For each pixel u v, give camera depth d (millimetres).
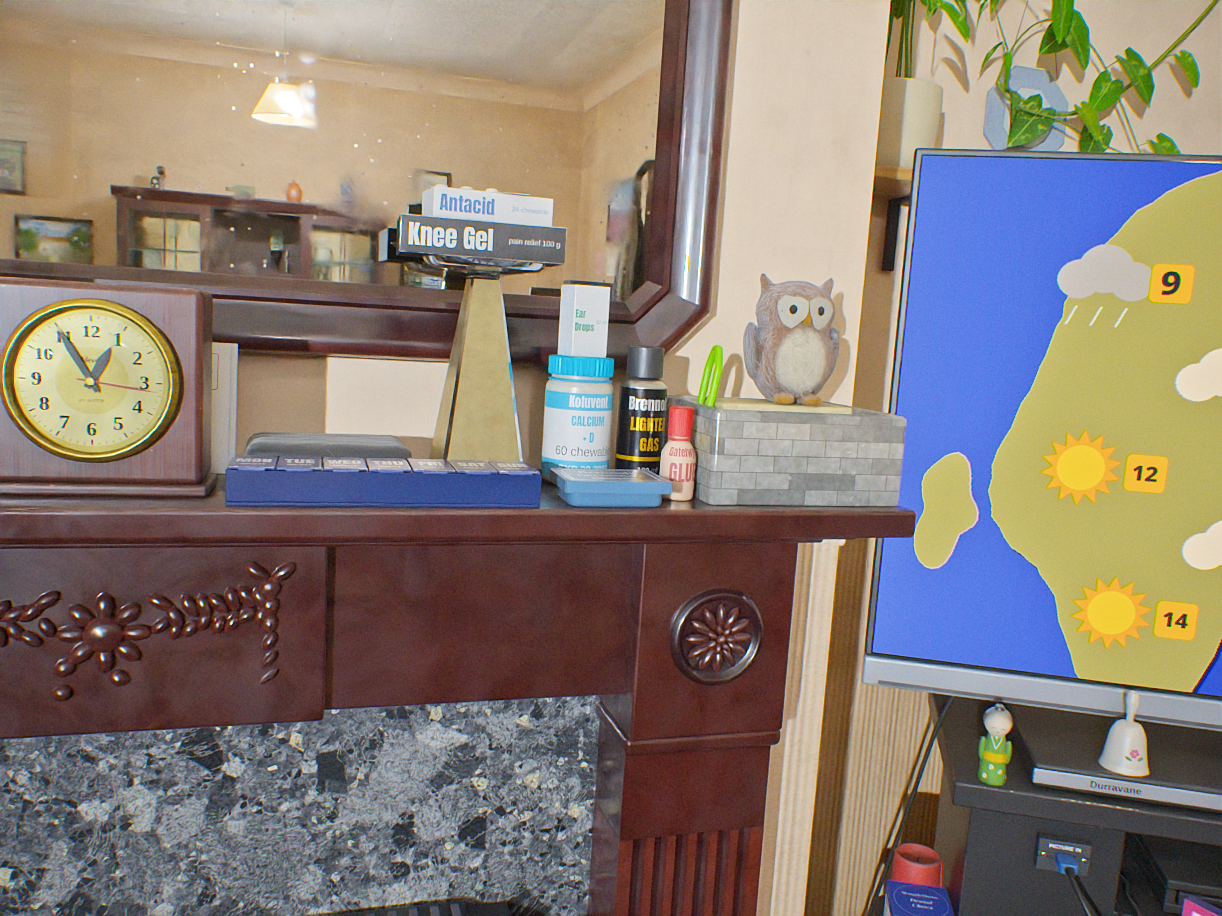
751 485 840
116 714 798
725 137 988
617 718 956
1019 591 1244
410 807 971
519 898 1021
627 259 964
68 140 811
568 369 865
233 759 914
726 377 1026
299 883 950
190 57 828
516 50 905
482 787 991
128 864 900
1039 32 1643
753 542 907
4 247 809
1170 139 1665
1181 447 1185
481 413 838
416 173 895
